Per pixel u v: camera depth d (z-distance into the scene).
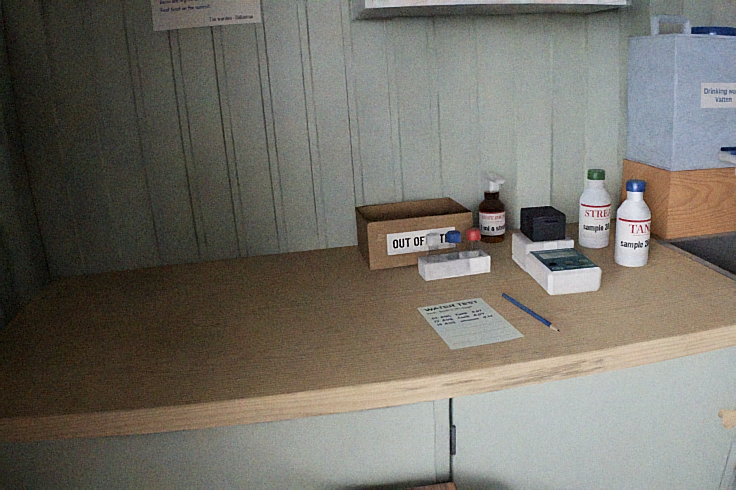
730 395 0.762
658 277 0.895
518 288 0.903
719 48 0.983
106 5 1.003
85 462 0.660
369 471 0.712
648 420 0.750
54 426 0.623
